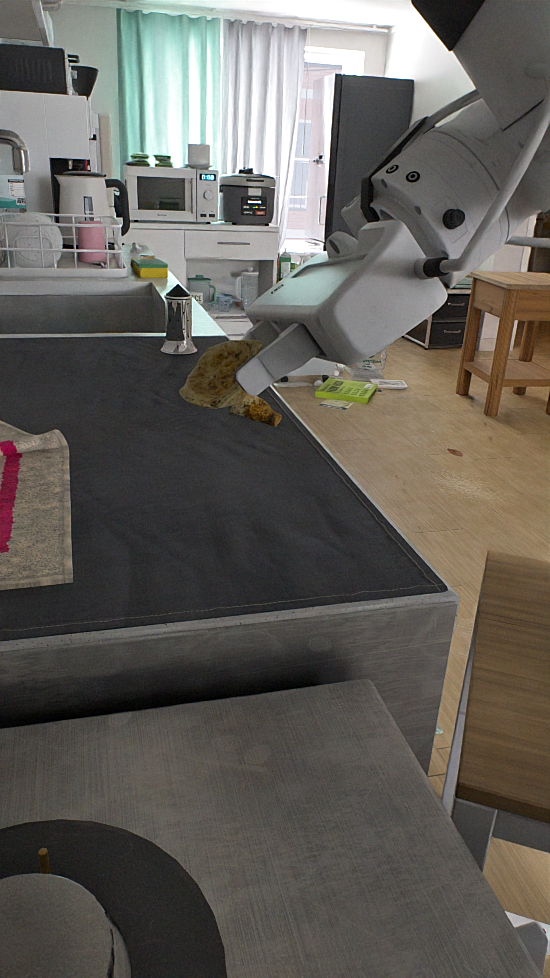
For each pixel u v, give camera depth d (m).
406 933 0.290
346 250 0.442
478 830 0.529
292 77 6.062
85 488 0.584
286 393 3.947
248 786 0.355
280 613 0.434
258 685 0.443
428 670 0.474
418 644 0.462
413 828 0.336
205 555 0.491
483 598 0.750
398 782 0.362
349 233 6.185
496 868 1.271
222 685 0.436
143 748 0.375
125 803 0.343
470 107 0.446
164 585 0.454
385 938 0.287
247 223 3.682
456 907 0.301
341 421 3.539
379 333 0.374
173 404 0.801
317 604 0.442
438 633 0.463
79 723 0.390
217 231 3.662
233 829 0.332
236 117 6.058
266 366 0.423
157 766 0.365
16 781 0.352
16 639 0.398
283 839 0.328
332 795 0.352
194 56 5.920
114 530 0.519
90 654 0.403
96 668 0.408
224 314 3.850
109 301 1.647
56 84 2.716
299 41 6.068
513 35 0.346
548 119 0.330
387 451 3.179
